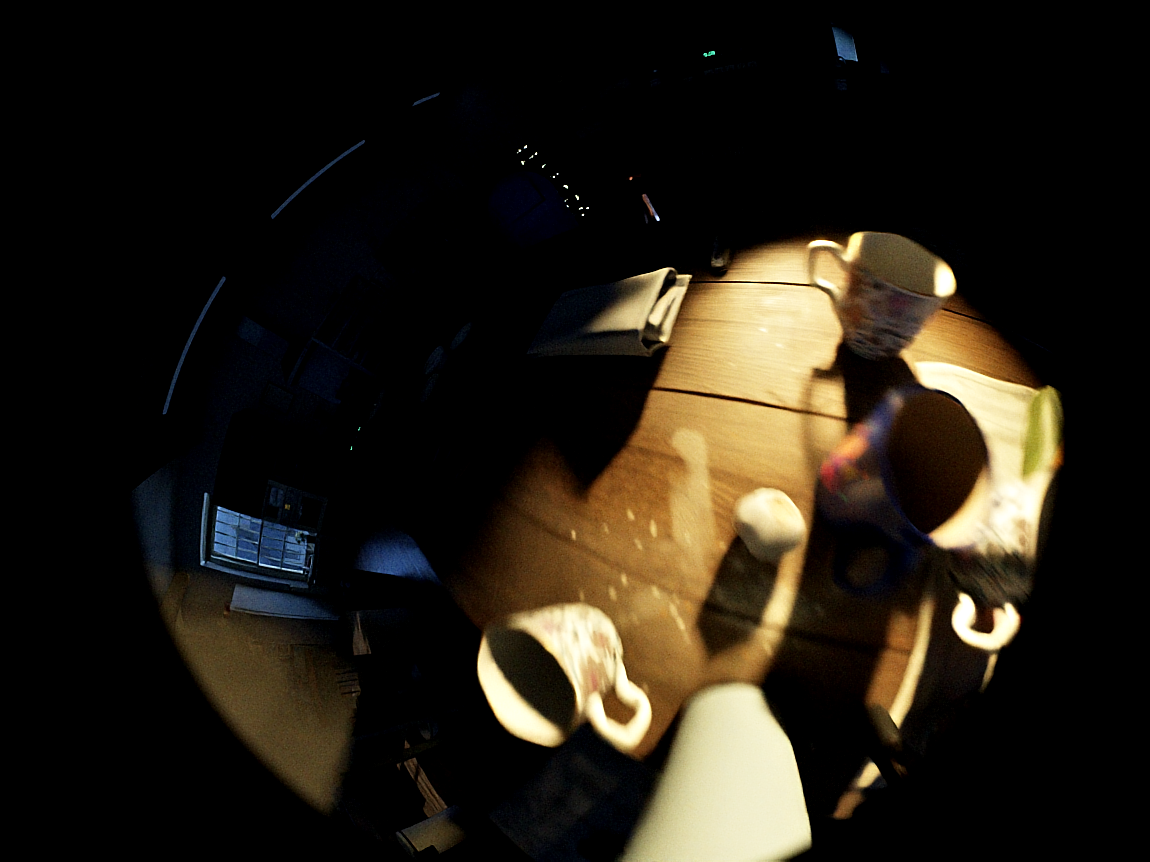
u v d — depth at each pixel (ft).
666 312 0.753
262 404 5.288
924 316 0.243
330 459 7.289
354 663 2.277
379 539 7.099
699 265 0.974
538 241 3.895
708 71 1.285
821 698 0.246
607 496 0.774
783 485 0.532
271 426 5.319
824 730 0.190
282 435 5.500
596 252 1.478
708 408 0.721
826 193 0.735
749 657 0.394
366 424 8.551
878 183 2.489
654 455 0.752
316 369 7.245
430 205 9.180
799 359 0.615
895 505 0.186
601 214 8.417
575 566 0.726
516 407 1.174
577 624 0.464
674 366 0.837
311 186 3.372
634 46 2.201
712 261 0.894
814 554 0.425
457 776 2.055
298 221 4.184
